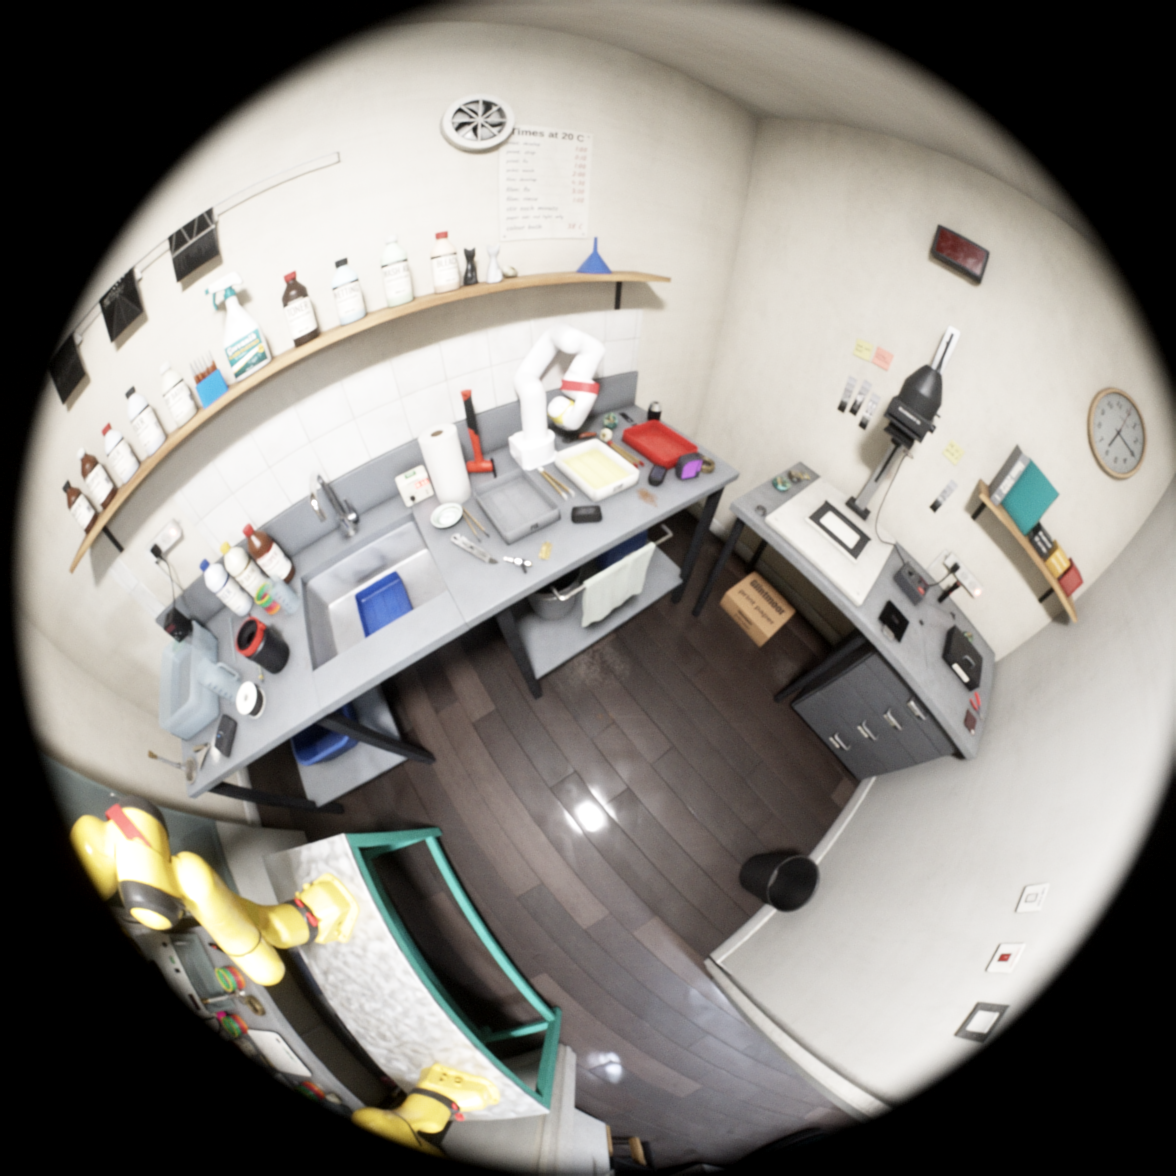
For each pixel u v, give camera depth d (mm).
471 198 471
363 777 1022
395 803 1148
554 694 1551
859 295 779
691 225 846
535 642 1466
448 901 917
